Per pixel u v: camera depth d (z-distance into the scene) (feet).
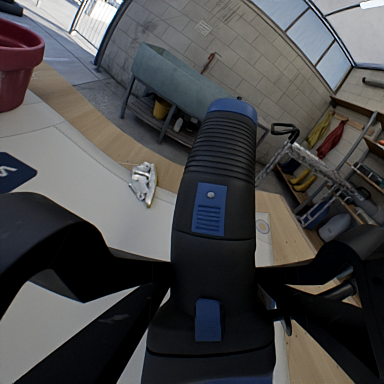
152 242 0.234
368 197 3.645
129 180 0.385
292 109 7.447
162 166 0.707
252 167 0.260
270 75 6.198
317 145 7.674
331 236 3.532
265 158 7.958
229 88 5.623
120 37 2.194
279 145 8.025
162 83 2.766
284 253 0.690
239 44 5.064
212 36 4.455
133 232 0.190
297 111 7.643
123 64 2.810
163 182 0.612
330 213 4.859
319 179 6.348
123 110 2.323
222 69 5.183
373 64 6.733
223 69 5.201
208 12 3.932
